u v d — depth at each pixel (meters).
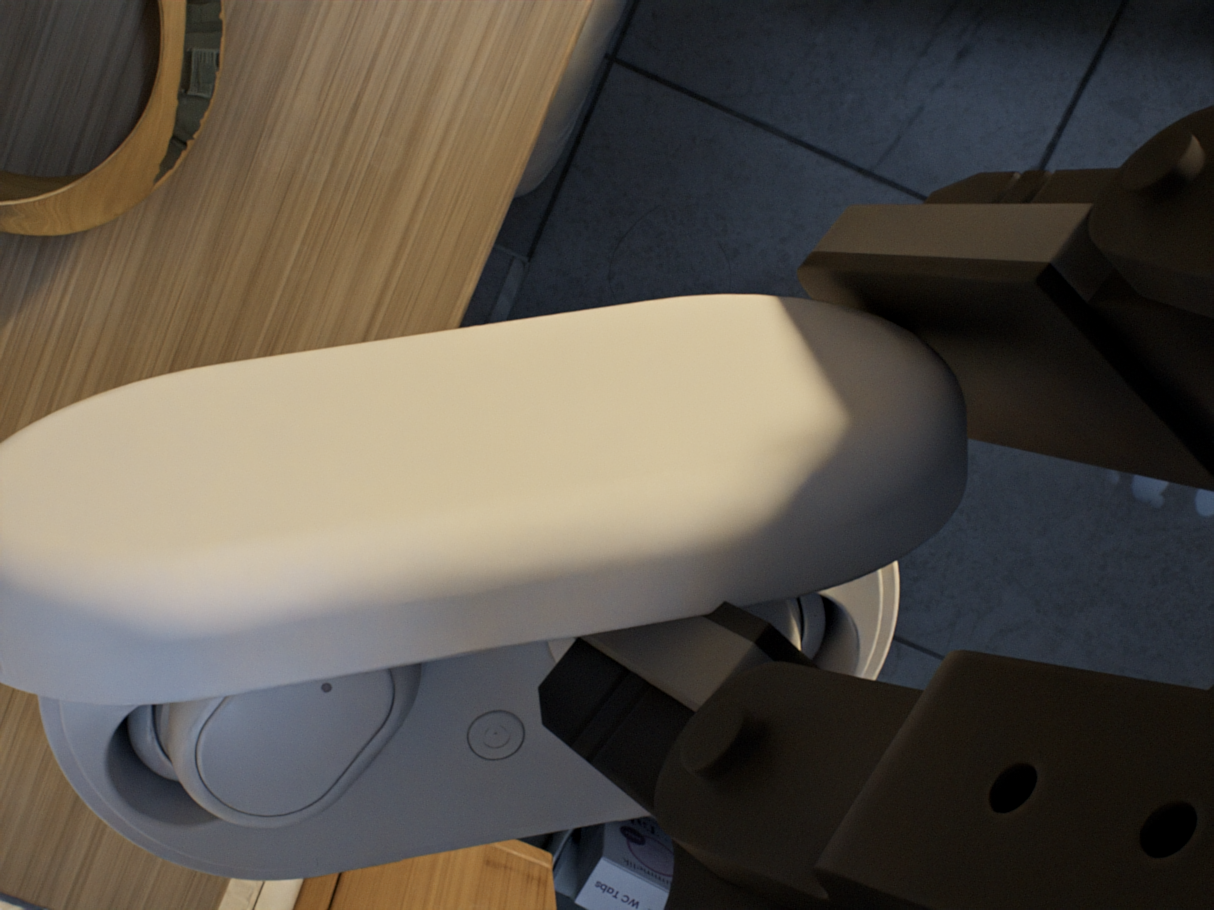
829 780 0.094
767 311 0.144
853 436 0.121
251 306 0.371
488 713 0.158
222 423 0.133
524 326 0.146
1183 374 0.117
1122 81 1.242
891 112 1.249
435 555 0.114
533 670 0.157
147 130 0.334
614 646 0.126
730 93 1.246
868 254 0.139
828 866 0.081
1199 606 1.350
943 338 0.138
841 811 0.092
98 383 0.376
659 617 0.118
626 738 0.124
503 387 0.134
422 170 0.363
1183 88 1.243
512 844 0.589
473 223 0.366
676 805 0.104
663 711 0.123
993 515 1.331
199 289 0.370
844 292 0.145
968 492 1.326
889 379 0.129
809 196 1.266
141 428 0.133
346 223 0.366
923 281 0.131
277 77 0.358
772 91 1.246
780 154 1.258
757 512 0.117
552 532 0.115
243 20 0.355
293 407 0.134
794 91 1.246
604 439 0.124
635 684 0.129
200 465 0.126
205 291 0.371
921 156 1.258
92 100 0.360
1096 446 0.135
